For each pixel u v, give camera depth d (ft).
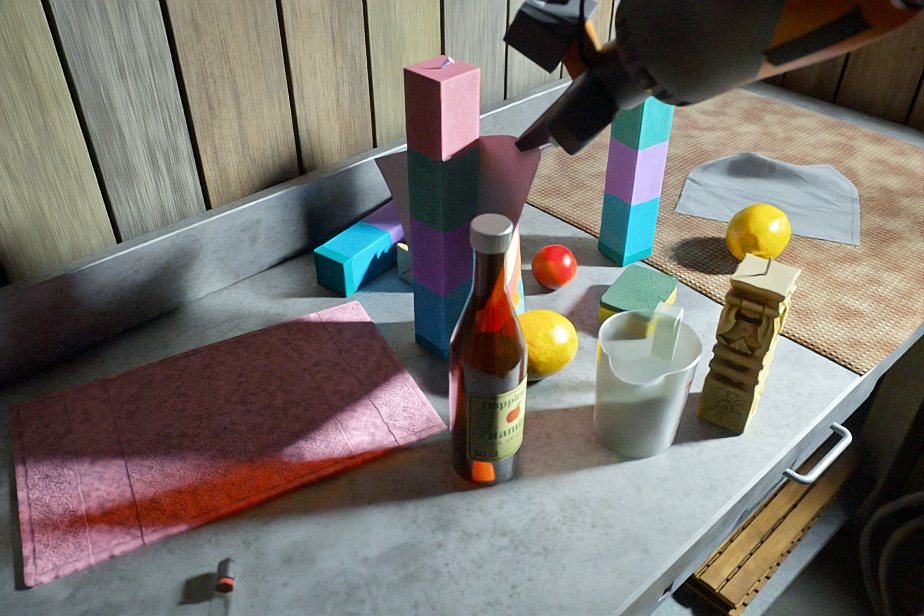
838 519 5.000
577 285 3.261
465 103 2.351
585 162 4.143
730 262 3.388
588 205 3.782
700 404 2.609
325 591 2.128
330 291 3.232
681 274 3.317
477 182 2.555
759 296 2.295
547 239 3.543
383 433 2.575
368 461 2.497
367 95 3.442
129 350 2.935
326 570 2.180
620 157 3.128
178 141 2.946
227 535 2.274
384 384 2.762
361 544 2.248
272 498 2.381
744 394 2.488
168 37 2.788
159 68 2.774
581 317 3.089
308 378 2.790
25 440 2.556
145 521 2.297
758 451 2.527
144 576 2.167
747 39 1.589
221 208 3.121
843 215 3.694
